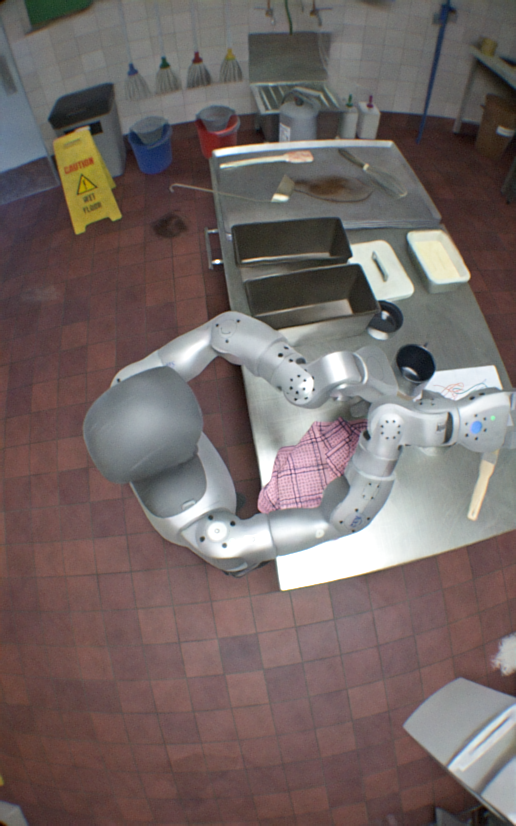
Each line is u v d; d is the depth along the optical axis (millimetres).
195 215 2318
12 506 1706
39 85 1874
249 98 2414
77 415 1868
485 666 1433
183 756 1317
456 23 1764
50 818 1097
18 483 1746
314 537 587
